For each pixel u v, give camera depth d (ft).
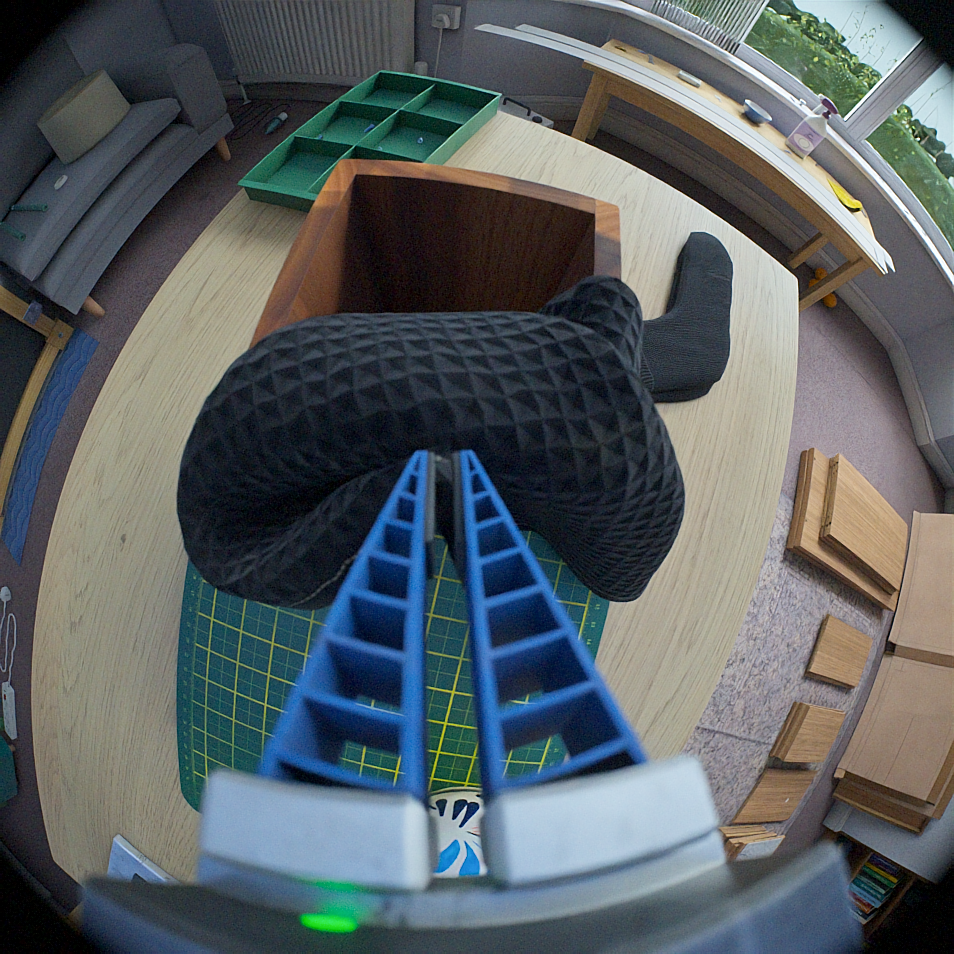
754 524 0.901
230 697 0.685
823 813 2.745
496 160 0.995
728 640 0.845
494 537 0.262
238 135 3.292
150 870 0.464
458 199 0.470
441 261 0.625
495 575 0.233
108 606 0.674
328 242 0.427
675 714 0.801
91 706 0.603
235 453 0.345
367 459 0.373
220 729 0.664
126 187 2.064
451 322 0.410
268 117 3.384
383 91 1.017
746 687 2.910
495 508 0.271
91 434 0.732
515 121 1.047
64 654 0.614
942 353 2.955
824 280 3.025
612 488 0.382
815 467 3.168
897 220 2.290
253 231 0.872
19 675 1.920
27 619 2.111
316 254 0.405
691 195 3.822
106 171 1.721
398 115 0.932
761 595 3.061
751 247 1.080
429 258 0.619
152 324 0.799
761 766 2.786
